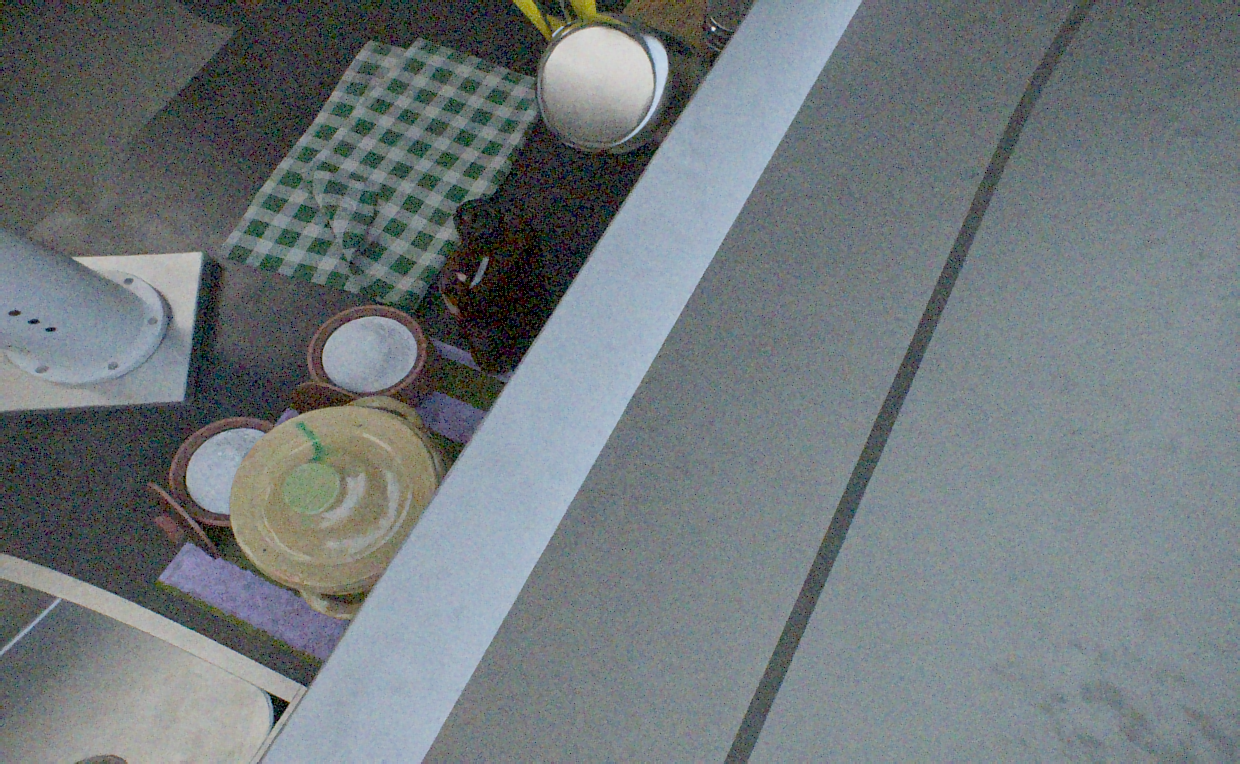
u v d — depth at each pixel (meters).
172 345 0.617
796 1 0.294
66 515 0.583
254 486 0.395
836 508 0.219
